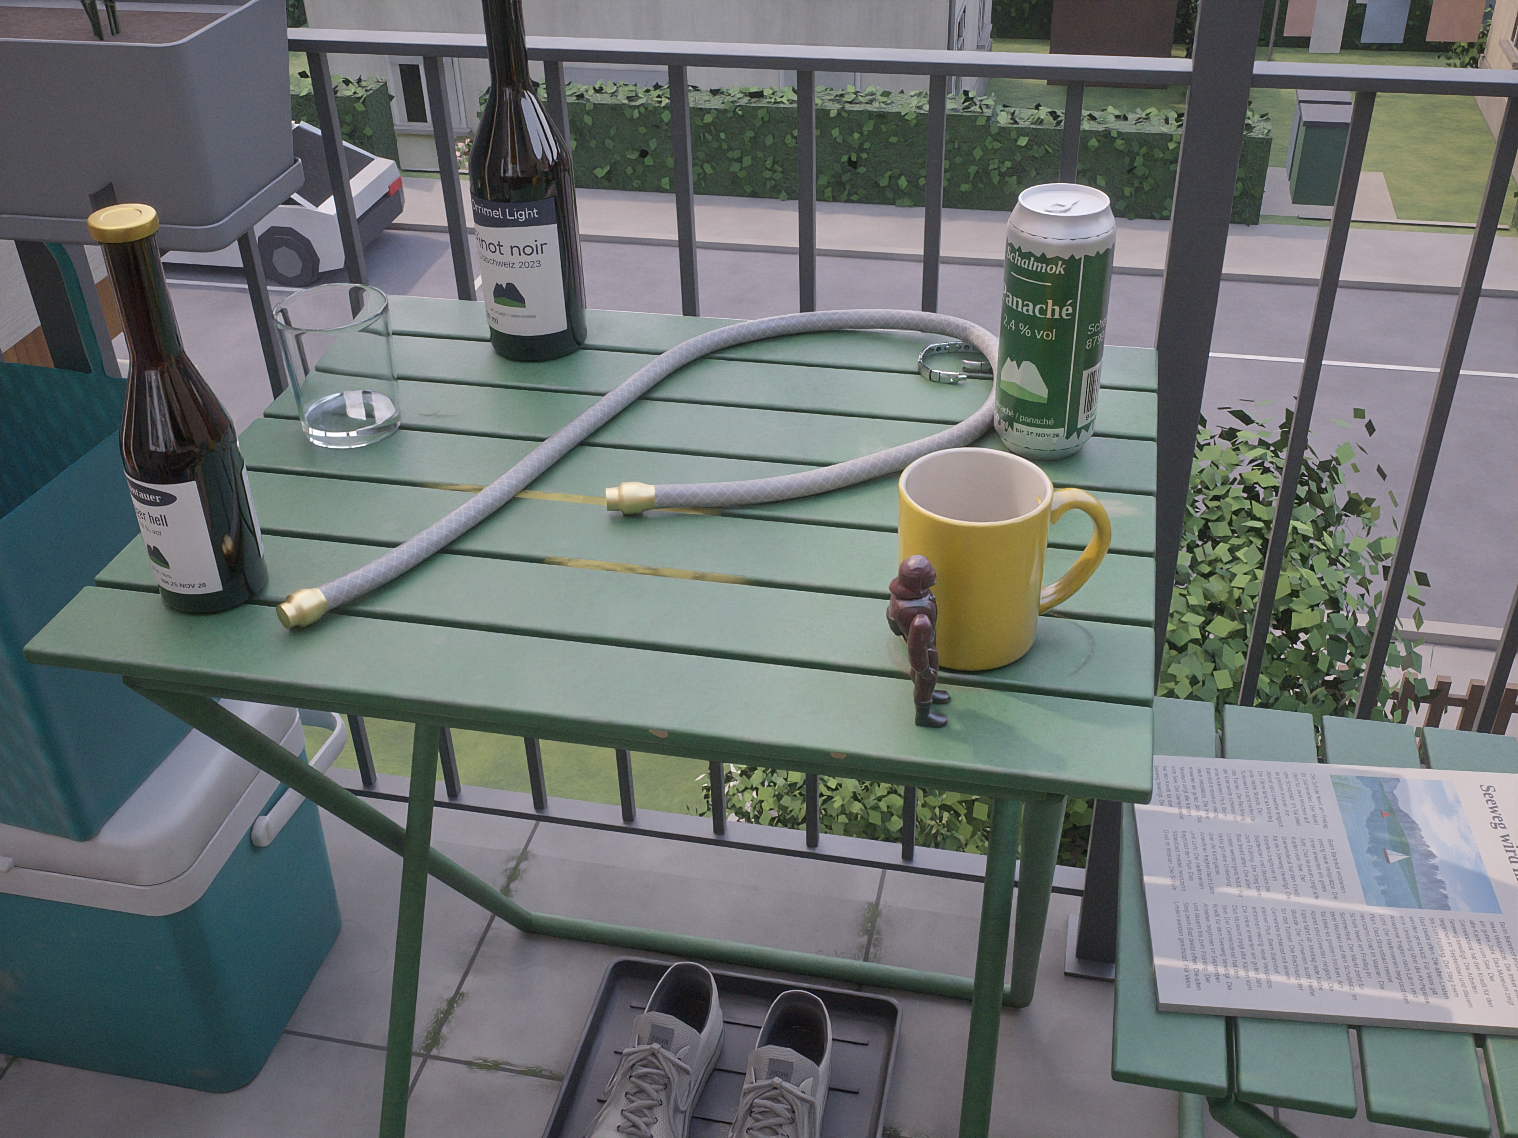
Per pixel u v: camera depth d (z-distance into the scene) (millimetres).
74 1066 1504
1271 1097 920
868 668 834
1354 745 1170
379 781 1689
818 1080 1378
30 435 1389
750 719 798
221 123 1097
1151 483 984
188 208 1104
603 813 1638
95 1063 1492
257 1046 1483
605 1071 1480
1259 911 1026
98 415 1349
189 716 943
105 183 1094
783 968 1569
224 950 1397
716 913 1649
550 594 898
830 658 839
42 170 1110
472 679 832
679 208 1222
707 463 1020
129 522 1270
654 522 960
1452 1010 955
